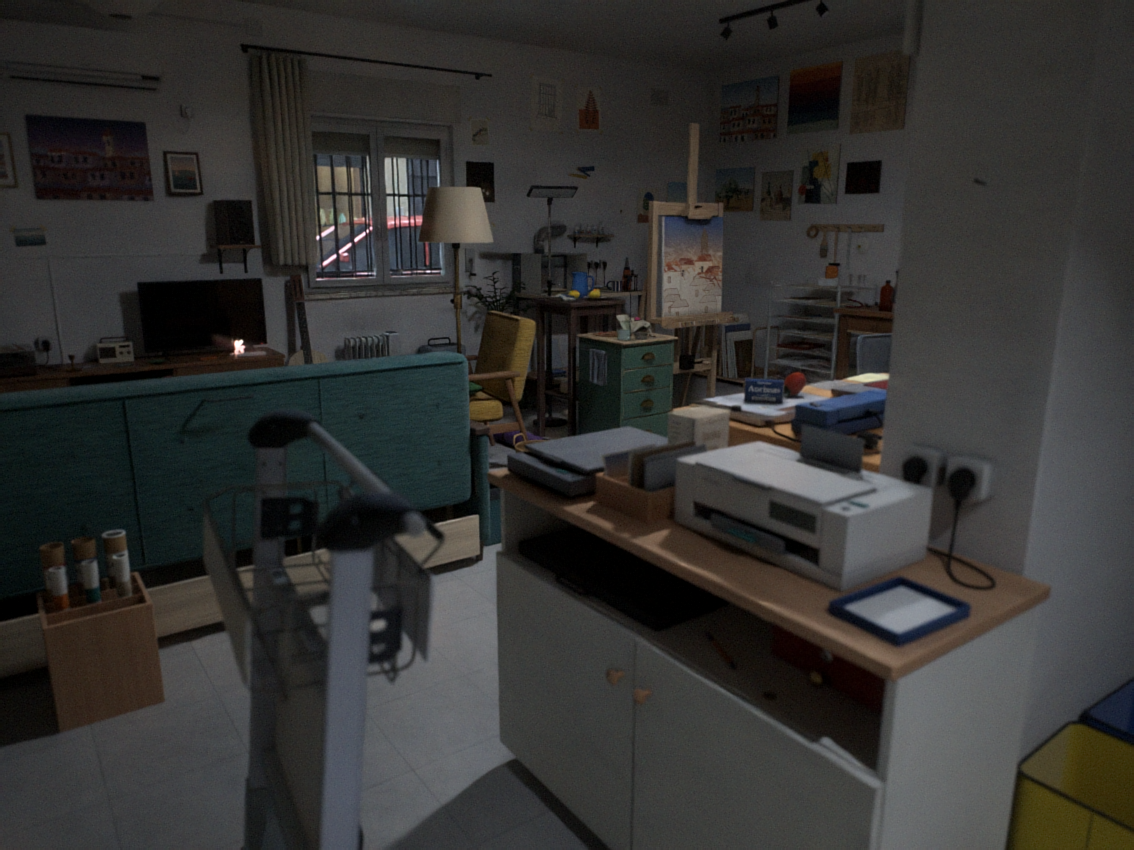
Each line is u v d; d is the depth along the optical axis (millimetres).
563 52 6546
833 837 1253
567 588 1782
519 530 2035
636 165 7185
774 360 7308
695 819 1522
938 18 1402
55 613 2298
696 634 1607
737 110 7243
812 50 6543
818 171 6646
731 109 7297
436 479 3223
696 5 5206
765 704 1373
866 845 1203
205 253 5289
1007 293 1370
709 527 1558
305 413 1512
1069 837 1421
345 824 1094
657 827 1623
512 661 2027
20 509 2421
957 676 1246
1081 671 1650
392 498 1028
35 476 2427
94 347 5034
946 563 1450
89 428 2485
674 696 1524
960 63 1382
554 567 1875
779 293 7161
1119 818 1597
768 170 7078
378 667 2623
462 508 3482
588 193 6946
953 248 1435
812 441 1595
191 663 2645
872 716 1340
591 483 1791
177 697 2455
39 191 4708
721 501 1522
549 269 5594
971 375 1440
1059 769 1639
